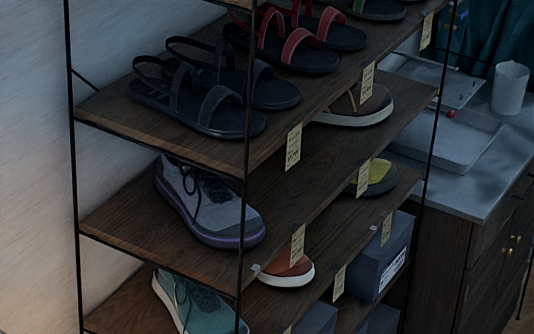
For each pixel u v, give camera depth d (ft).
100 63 6.137
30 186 5.920
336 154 7.152
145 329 6.697
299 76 6.376
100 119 5.839
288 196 6.686
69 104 5.889
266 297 7.037
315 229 7.727
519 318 11.865
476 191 8.864
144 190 6.646
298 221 6.461
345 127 7.456
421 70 9.485
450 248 8.873
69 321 6.742
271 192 6.713
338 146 7.242
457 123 9.814
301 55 6.519
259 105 5.983
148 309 6.862
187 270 6.017
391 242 8.351
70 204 6.328
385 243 8.335
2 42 5.327
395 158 9.234
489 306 10.176
